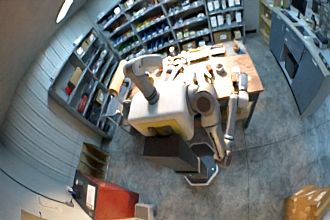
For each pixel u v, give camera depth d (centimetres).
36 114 121.6
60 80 183.0
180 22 241.2
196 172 85.7
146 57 41.7
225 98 109.8
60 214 54.9
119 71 158.3
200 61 146.4
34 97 118.7
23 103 90.7
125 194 150.6
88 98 230.8
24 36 44.2
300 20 83.9
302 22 80.3
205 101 47.7
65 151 179.3
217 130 54.2
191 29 279.1
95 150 247.0
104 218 102.4
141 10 223.3
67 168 173.5
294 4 82.0
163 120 50.3
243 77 69.4
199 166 87.1
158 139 56.7
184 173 89.4
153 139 57.9
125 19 258.5
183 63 157.5
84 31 248.2
